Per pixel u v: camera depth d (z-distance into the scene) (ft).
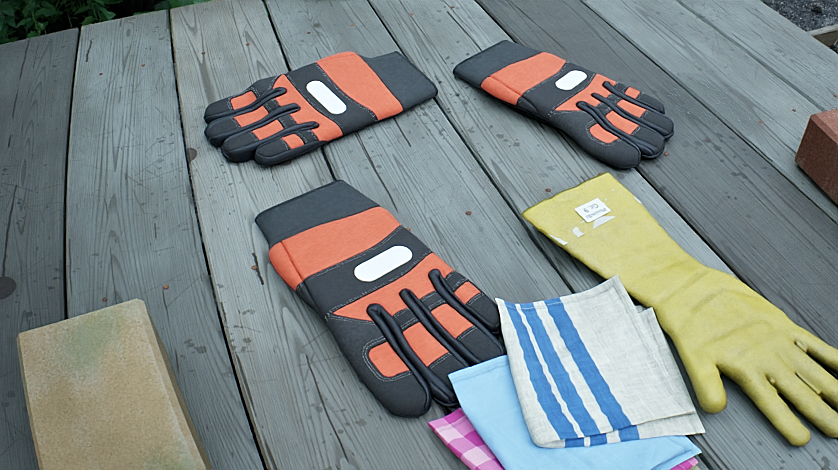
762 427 1.512
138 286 1.700
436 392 1.524
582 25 3.191
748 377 1.567
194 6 3.081
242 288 1.768
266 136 2.253
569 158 2.390
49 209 1.874
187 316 1.649
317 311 1.672
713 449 1.460
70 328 1.292
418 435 1.457
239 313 1.693
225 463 1.302
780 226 2.157
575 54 2.974
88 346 1.264
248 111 2.355
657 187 2.305
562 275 1.957
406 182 2.219
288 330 1.673
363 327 1.614
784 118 2.685
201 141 2.277
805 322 1.813
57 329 1.278
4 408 1.245
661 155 2.441
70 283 1.649
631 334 1.750
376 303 1.684
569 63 2.784
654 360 1.679
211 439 1.349
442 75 2.758
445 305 1.743
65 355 1.225
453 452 1.396
